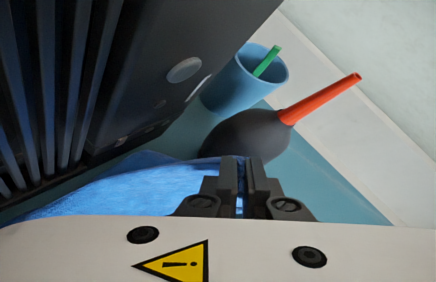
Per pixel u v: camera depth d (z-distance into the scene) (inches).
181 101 6.34
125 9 2.72
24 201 6.51
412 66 10.12
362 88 11.65
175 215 2.95
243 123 7.08
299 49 11.31
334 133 12.80
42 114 3.43
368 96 11.71
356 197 12.67
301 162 12.01
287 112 6.50
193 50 3.95
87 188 5.81
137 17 2.68
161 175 5.71
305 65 11.59
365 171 13.10
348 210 11.96
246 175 4.22
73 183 7.21
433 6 8.79
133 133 6.53
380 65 10.72
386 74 10.79
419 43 9.58
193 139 9.80
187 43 3.61
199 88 6.20
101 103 4.34
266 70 10.33
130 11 2.69
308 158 12.37
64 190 7.03
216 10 3.24
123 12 2.76
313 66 11.41
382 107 11.66
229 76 8.97
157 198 6.55
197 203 3.29
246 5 3.59
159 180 5.96
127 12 2.73
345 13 10.32
